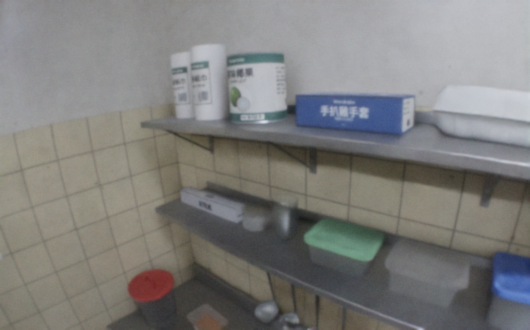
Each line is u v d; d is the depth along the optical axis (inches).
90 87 39.73
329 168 32.28
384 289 21.98
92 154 41.89
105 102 42.16
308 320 41.45
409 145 15.58
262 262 27.58
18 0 27.53
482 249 22.08
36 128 34.26
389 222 28.67
